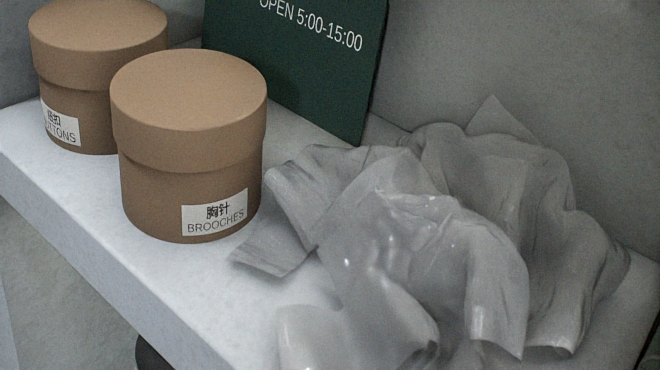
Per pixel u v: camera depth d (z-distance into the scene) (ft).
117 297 1.429
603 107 1.472
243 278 1.347
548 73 1.536
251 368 1.167
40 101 1.840
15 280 2.023
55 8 1.699
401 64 1.816
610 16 1.403
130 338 2.533
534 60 1.549
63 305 2.210
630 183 1.483
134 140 1.324
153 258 1.371
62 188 1.534
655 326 1.326
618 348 1.281
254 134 1.392
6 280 1.997
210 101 1.379
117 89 1.386
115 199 1.518
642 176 1.460
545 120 1.576
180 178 1.341
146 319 1.362
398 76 1.836
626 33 1.392
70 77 1.551
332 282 1.360
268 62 1.942
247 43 1.986
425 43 1.742
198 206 1.376
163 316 1.305
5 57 1.759
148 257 1.372
